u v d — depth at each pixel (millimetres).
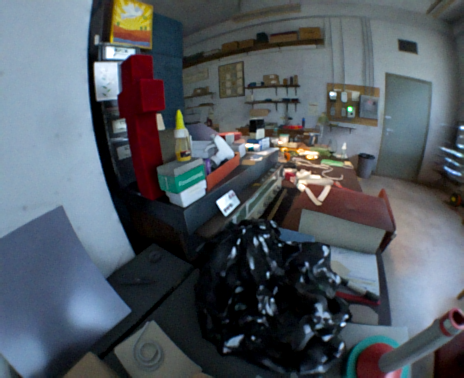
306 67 2919
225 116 4264
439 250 974
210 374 145
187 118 4878
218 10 2556
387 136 2639
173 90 745
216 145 499
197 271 335
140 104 245
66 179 213
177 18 2636
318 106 3142
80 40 161
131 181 420
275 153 738
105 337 164
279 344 162
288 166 1089
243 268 196
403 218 1592
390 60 2015
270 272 195
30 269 123
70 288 166
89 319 163
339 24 2183
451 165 1889
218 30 3244
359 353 129
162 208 334
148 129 298
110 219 307
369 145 2901
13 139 113
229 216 389
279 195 783
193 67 4107
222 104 4168
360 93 2603
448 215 1402
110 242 308
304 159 1360
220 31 3237
